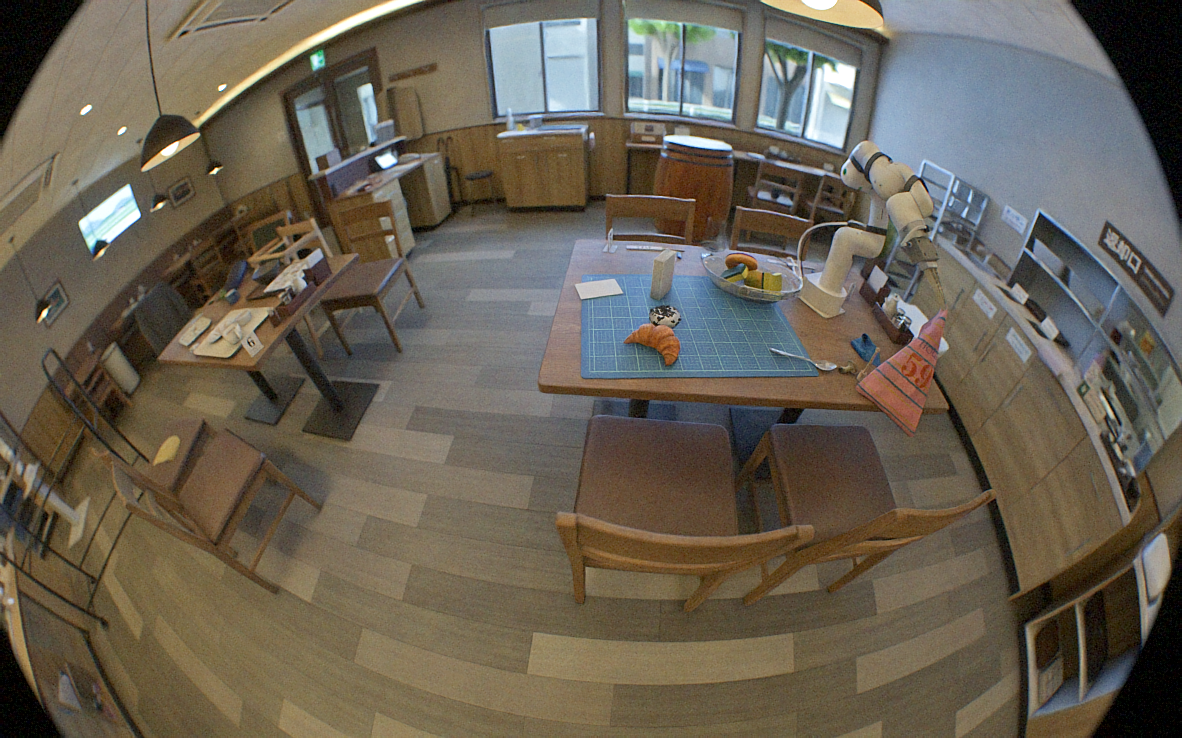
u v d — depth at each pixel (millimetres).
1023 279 954
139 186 1739
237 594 931
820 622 907
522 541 1227
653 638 967
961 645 613
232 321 1054
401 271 1937
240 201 3540
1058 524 449
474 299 2317
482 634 986
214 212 3352
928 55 1044
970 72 726
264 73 2141
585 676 889
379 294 1690
